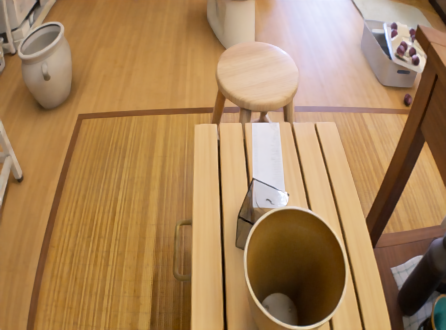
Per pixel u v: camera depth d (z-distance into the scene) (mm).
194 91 1570
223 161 728
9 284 981
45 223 1138
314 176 706
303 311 515
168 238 1121
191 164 1310
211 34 1875
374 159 1335
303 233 483
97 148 1358
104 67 1697
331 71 1690
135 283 1023
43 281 1006
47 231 1118
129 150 1351
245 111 885
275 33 1895
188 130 1418
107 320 948
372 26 1803
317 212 653
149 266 1059
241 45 999
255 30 1909
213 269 583
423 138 606
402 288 731
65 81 1468
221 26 1811
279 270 530
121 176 1272
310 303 500
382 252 856
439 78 468
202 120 1454
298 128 790
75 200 1204
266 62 953
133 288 1013
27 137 1400
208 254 600
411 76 1599
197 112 1484
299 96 1560
